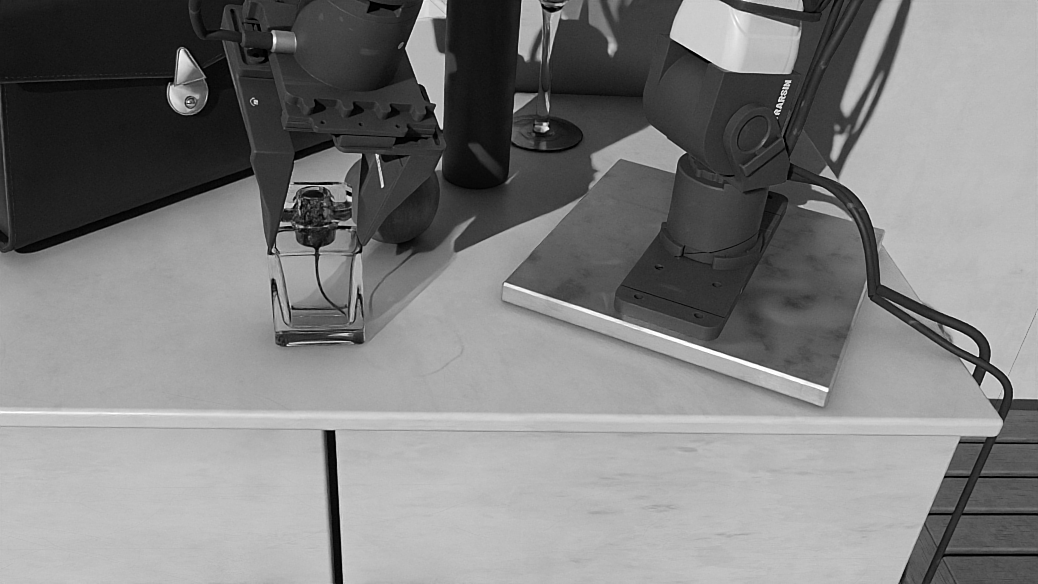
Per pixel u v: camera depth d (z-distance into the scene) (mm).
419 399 568
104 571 633
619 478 614
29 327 599
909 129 1004
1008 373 1200
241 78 509
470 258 697
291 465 591
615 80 956
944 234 1080
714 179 638
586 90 960
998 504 984
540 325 636
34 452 573
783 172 623
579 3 911
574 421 566
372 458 592
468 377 587
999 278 1118
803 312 640
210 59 699
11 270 647
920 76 972
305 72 496
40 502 596
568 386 587
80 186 663
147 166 694
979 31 949
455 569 652
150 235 693
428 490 610
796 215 749
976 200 1057
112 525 611
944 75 973
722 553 659
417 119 514
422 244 708
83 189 665
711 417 573
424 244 708
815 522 647
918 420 584
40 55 614
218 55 703
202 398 556
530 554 649
